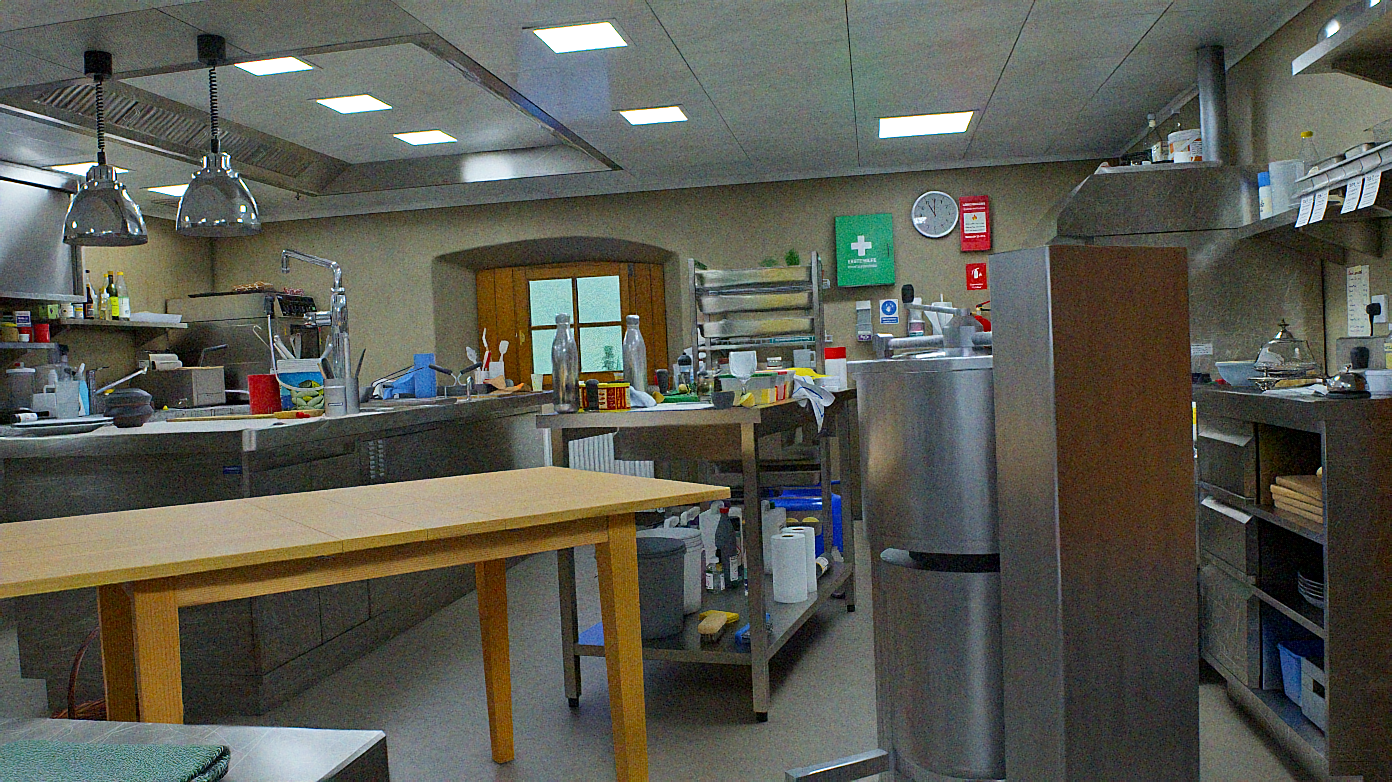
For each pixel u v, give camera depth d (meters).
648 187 6.626
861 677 3.329
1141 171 3.479
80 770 0.455
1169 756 1.704
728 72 4.133
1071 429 1.600
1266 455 2.531
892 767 2.234
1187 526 1.717
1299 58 2.785
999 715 1.854
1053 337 1.583
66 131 4.447
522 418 5.585
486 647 2.728
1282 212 3.028
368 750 0.505
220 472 3.128
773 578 3.601
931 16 3.534
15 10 2.982
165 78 4.338
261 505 2.312
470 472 4.838
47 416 5.373
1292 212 2.951
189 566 1.631
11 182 4.985
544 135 5.863
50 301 5.267
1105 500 1.633
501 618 2.726
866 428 1.960
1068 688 1.602
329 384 3.841
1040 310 1.596
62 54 3.415
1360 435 2.055
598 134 5.142
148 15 3.113
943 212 6.305
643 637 3.165
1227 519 2.689
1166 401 1.693
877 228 6.263
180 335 6.615
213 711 3.219
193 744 0.470
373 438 3.918
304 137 5.581
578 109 4.616
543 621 4.272
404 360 6.954
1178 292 1.704
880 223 6.258
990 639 1.850
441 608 4.567
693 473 6.649
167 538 1.869
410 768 2.722
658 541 3.408
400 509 2.141
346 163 6.300
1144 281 1.669
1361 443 2.055
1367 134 3.028
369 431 3.800
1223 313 3.450
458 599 4.755
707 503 4.371
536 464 5.781
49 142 4.622
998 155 6.186
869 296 6.422
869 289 6.421
